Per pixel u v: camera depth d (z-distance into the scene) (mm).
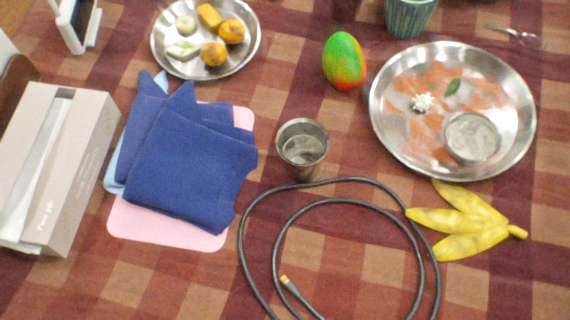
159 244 720
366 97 812
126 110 822
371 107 779
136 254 715
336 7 847
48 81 850
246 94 825
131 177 723
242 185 755
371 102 783
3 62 763
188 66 851
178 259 709
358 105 807
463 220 702
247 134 782
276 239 710
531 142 763
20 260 718
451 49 827
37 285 698
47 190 698
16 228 670
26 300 685
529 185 733
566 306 649
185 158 751
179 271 702
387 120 789
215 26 866
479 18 862
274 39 872
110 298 687
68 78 854
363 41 861
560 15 861
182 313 675
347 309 669
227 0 894
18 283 699
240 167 761
